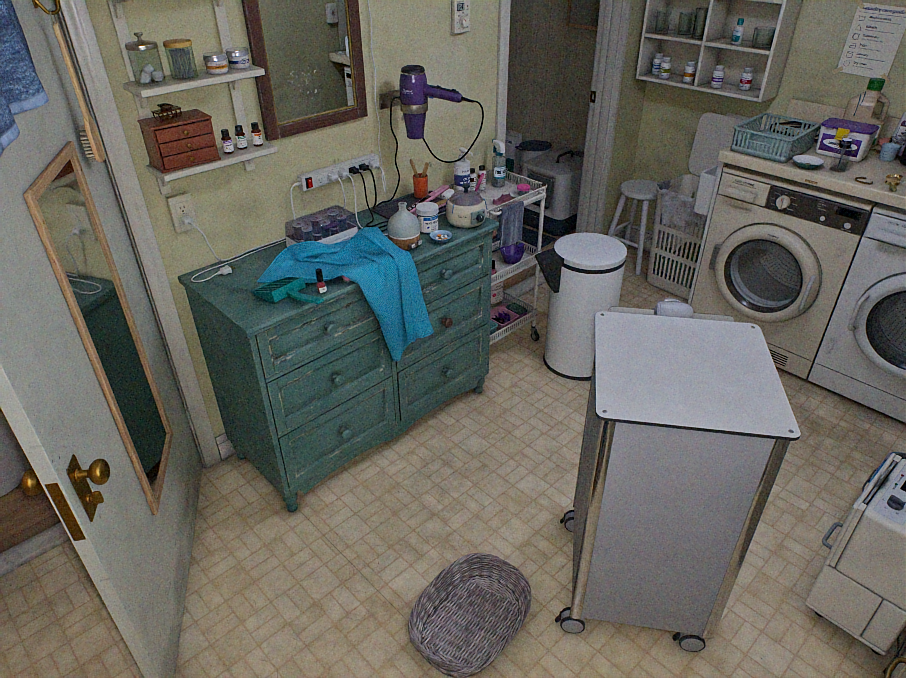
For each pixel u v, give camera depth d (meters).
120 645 1.941
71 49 1.673
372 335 2.237
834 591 1.890
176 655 1.892
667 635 1.952
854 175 2.523
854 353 2.725
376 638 1.952
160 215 2.010
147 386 1.933
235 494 2.424
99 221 1.687
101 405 1.570
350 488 2.443
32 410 1.224
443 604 2.034
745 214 2.827
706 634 1.838
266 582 2.114
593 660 1.891
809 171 2.563
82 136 1.643
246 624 1.993
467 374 2.736
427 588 1.990
